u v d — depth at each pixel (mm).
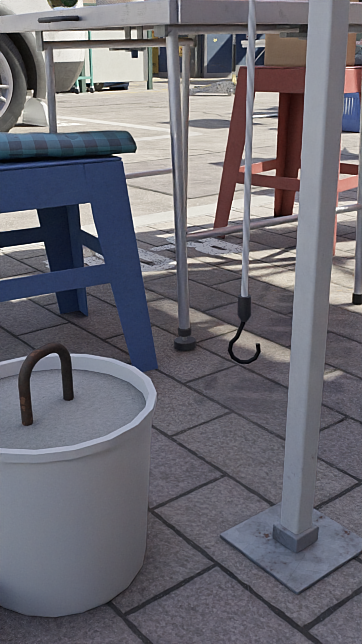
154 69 14941
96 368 720
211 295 1458
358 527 744
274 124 4910
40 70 3966
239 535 727
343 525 747
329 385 1062
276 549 706
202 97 7931
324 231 594
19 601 620
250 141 583
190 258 1719
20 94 3952
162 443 908
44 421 624
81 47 1523
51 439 595
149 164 3159
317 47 545
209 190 2556
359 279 1380
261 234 1942
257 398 1024
